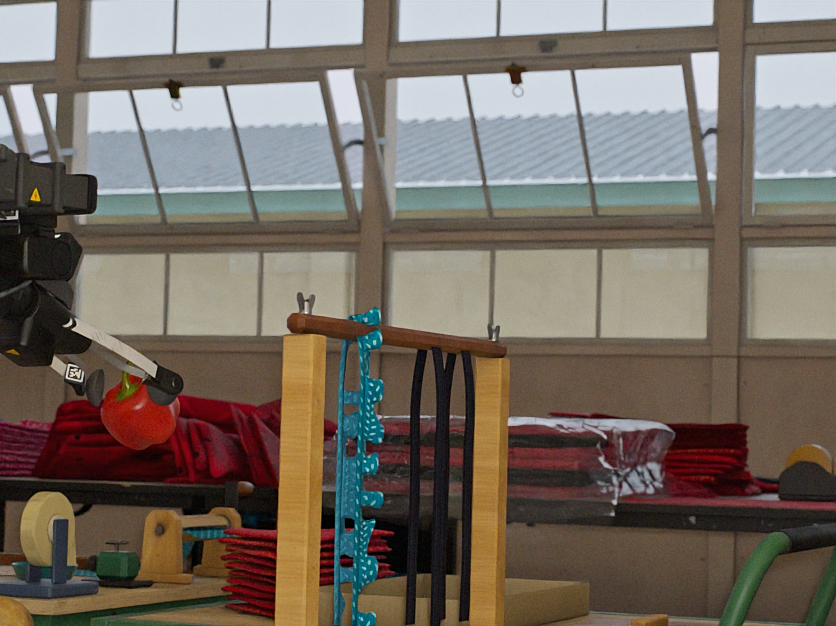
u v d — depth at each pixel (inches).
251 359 281.33
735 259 256.04
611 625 107.21
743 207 256.30
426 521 232.29
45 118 284.79
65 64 294.73
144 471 189.66
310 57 280.28
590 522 168.55
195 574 126.77
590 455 171.62
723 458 193.37
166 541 119.50
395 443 175.44
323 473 194.28
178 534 119.61
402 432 175.26
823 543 102.60
